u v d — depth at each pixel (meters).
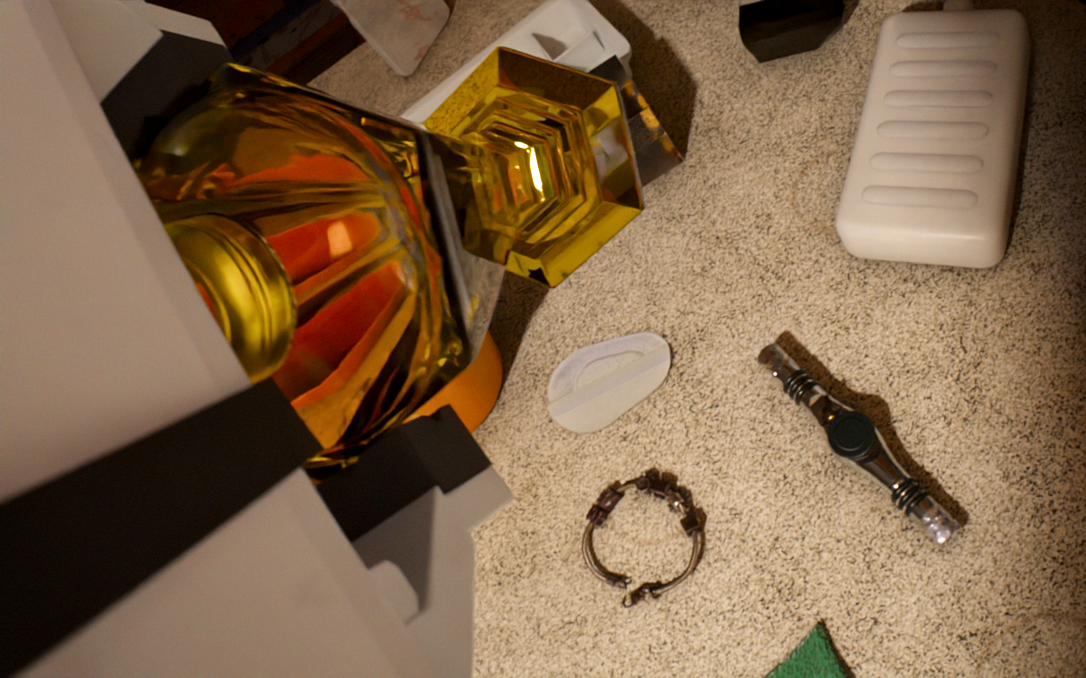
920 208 0.464
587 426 0.526
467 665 0.079
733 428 0.481
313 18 2.952
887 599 0.383
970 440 0.409
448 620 0.082
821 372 0.474
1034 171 0.475
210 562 0.056
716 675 0.401
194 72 0.121
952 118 0.486
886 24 0.551
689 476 0.476
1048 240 0.447
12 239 0.062
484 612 0.483
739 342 0.511
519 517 0.512
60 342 0.059
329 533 0.068
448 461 0.106
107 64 0.120
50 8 0.087
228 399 0.067
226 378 0.071
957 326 0.448
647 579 0.451
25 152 0.069
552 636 0.455
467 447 0.111
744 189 0.575
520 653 0.457
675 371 0.521
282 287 0.105
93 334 0.062
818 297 0.502
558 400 0.545
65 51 0.084
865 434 0.421
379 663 0.061
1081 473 0.369
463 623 0.084
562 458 0.523
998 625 0.349
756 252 0.542
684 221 0.584
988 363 0.427
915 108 0.503
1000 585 0.359
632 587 0.452
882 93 0.521
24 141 0.069
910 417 0.433
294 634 0.057
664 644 0.424
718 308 0.532
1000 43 0.497
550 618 0.462
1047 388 0.402
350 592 0.064
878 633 0.375
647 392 0.520
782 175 0.566
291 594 0.059
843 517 0.419
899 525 0.402
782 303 0.512
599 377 0.542
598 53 0.714
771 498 0.445
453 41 0.838
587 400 0.534
